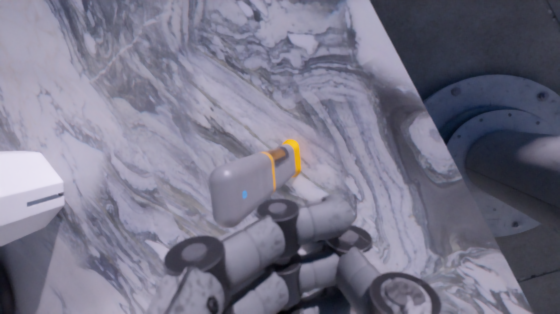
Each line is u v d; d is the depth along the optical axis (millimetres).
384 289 79
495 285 218
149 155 282
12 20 305
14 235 287
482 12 845
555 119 793
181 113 268
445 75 888
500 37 841
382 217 233
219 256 69
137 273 303
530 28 821
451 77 884
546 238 871
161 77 269
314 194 245
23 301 352
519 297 215
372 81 223
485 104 830
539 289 892
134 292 307
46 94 305
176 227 284
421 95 911
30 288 346
